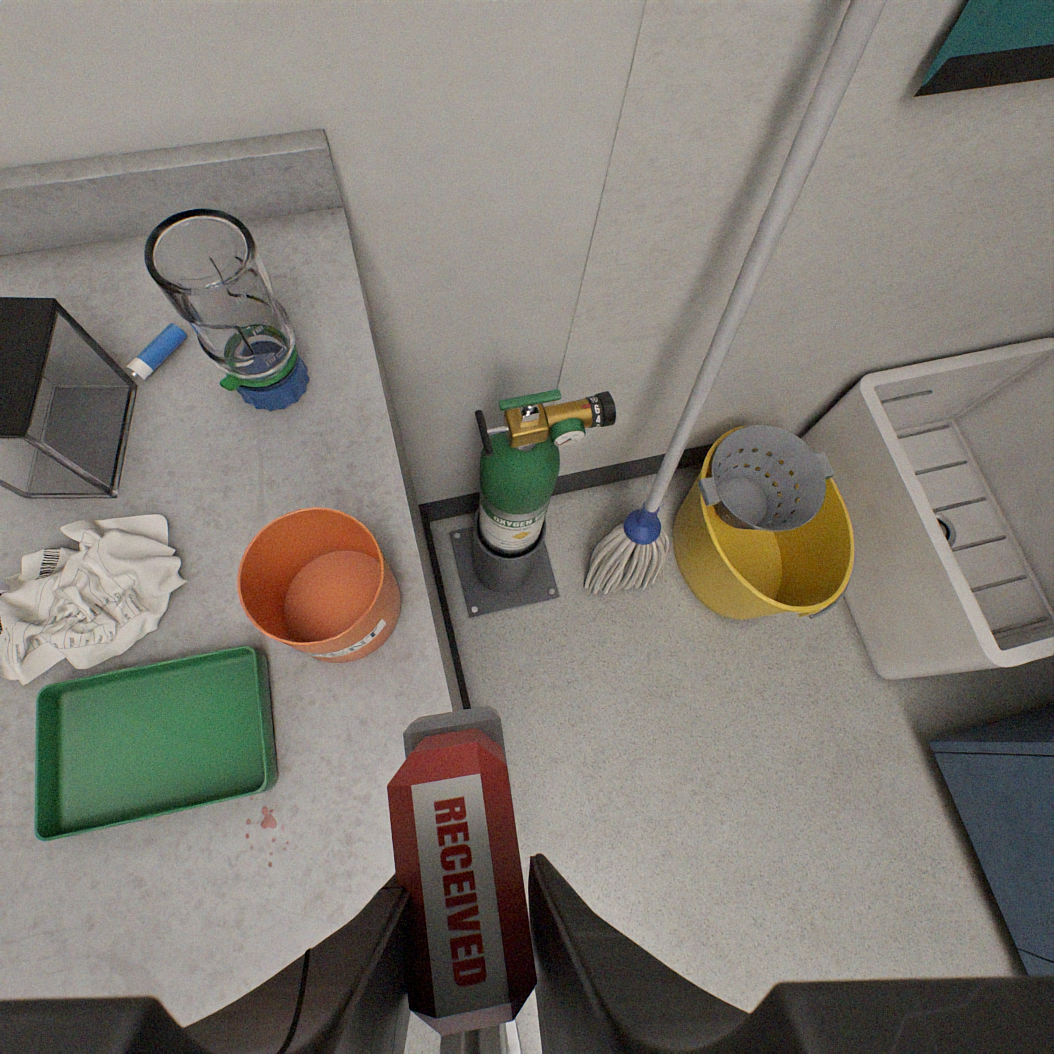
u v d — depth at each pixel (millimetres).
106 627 415
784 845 1237
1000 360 1253
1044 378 1300
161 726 403
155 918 373
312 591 436
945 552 1109
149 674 411
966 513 1459
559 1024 93
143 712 405
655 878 1205
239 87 456
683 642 1354
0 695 407
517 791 1240
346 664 426
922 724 1328
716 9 485
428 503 1315
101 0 389
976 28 514
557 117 542
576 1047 80
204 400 482
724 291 848
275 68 450
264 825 392
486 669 1312
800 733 1307
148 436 470
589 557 1402
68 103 439
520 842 1212
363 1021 75
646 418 1179
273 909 378
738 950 1175
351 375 497
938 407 1430
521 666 1318
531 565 1218
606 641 1345
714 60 525
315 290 520
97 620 407
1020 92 642
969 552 1428
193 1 401
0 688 409
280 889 382
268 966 369
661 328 896
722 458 1232
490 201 610
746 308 693
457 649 1223
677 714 1305
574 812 1234
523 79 503
